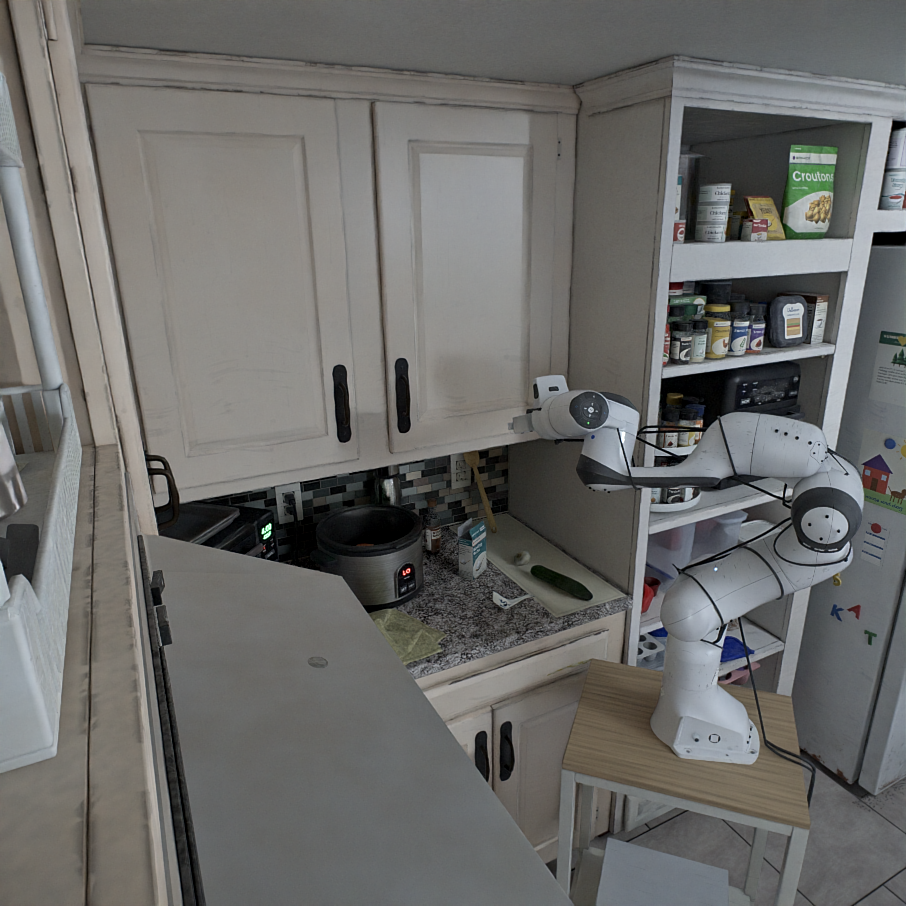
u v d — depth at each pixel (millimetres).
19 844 215
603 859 1849
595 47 1228
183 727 402
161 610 444
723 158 2065
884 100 1613
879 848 2027
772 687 2217
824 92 1516
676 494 1750
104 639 324
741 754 1376
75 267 570
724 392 1802
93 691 287
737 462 1153
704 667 1349
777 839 2066
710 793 1294
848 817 2137
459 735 1603
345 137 1401
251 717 427
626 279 1570
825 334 1860
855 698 2163
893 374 1889
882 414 1937
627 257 1555
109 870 206
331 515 1796
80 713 274
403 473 2051
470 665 1581
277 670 485
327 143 1369
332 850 340
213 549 662
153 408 1364
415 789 399
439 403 1662
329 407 1534
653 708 1525
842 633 2168
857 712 2164
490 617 1657
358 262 1489
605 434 1254
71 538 414
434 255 1545
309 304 1450
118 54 1158
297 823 352
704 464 1174
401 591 1669
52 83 536
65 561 376
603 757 1388
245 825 342
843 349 1847
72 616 344
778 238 1691
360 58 1279
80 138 581
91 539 431
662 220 1439
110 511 473
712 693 1379
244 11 988
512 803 1762
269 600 587
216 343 1384
